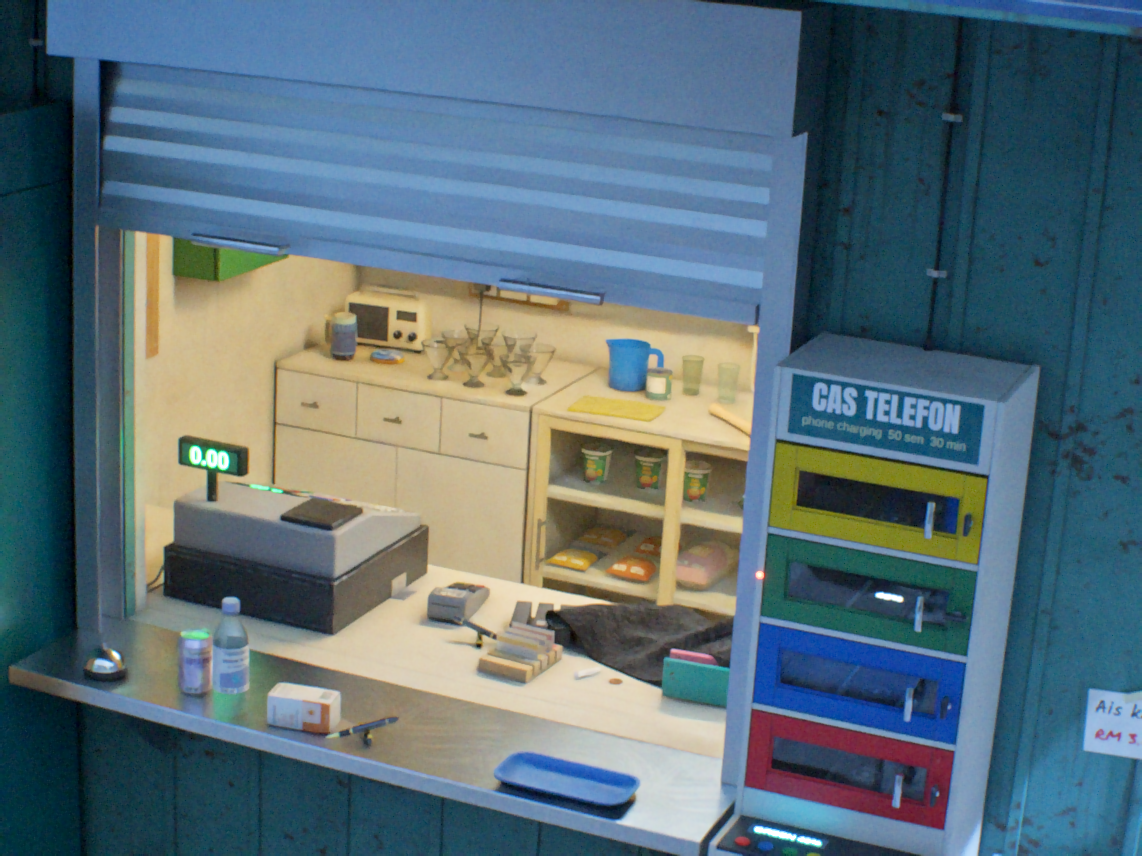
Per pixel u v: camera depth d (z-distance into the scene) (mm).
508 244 3633
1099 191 3292
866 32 3380
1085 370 3374
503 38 3438
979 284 3409
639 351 6165
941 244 3418
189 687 3901
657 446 5886
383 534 4390
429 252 3692
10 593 4047
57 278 4029
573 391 6171
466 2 3448
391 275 6655
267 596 4274
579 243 3583
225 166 3812
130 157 3888
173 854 4346
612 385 6214
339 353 6328
